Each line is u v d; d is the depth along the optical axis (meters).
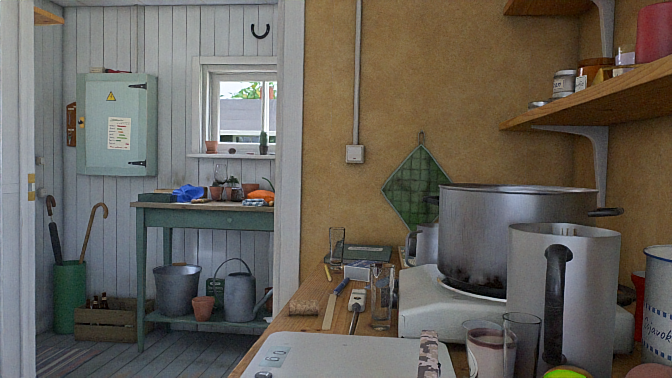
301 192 1.430
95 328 3.092
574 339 0.490
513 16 1.339
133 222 3.347
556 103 0.846
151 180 3.318
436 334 0.445
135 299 3.341
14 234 1.598
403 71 1.380
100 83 3.172
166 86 3.277
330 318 0.756
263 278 3.256
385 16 1.380
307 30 1.407
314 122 1.416
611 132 1.100
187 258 3.312
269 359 0.553
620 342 0.608
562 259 0.461
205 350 2.994
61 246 3.397
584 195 0.650
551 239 0.493
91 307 3.411
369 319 0.762
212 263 3.293
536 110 0.968
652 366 0.455
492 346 0.503
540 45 1.334
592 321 0.489
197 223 2.856
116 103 3.165
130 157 3.170
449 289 0.705
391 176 1.385
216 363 2.808
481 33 1.351
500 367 0.506
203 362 2.817
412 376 0.518
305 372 0.522
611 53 1.105
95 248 3.388
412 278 0.803
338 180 1.416
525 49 1.339
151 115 3.210
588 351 0.491
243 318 2.910
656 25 0.633
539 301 0.502
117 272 3.376
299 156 1.414
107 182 3.356
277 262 1.600
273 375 0.513
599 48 1.180
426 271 0.827
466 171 1.372
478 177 1.369
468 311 0.628
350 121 1.404
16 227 1.606
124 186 3.343
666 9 0.627
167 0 3.148
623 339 0.607
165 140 3.294
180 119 3.275
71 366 2.700
